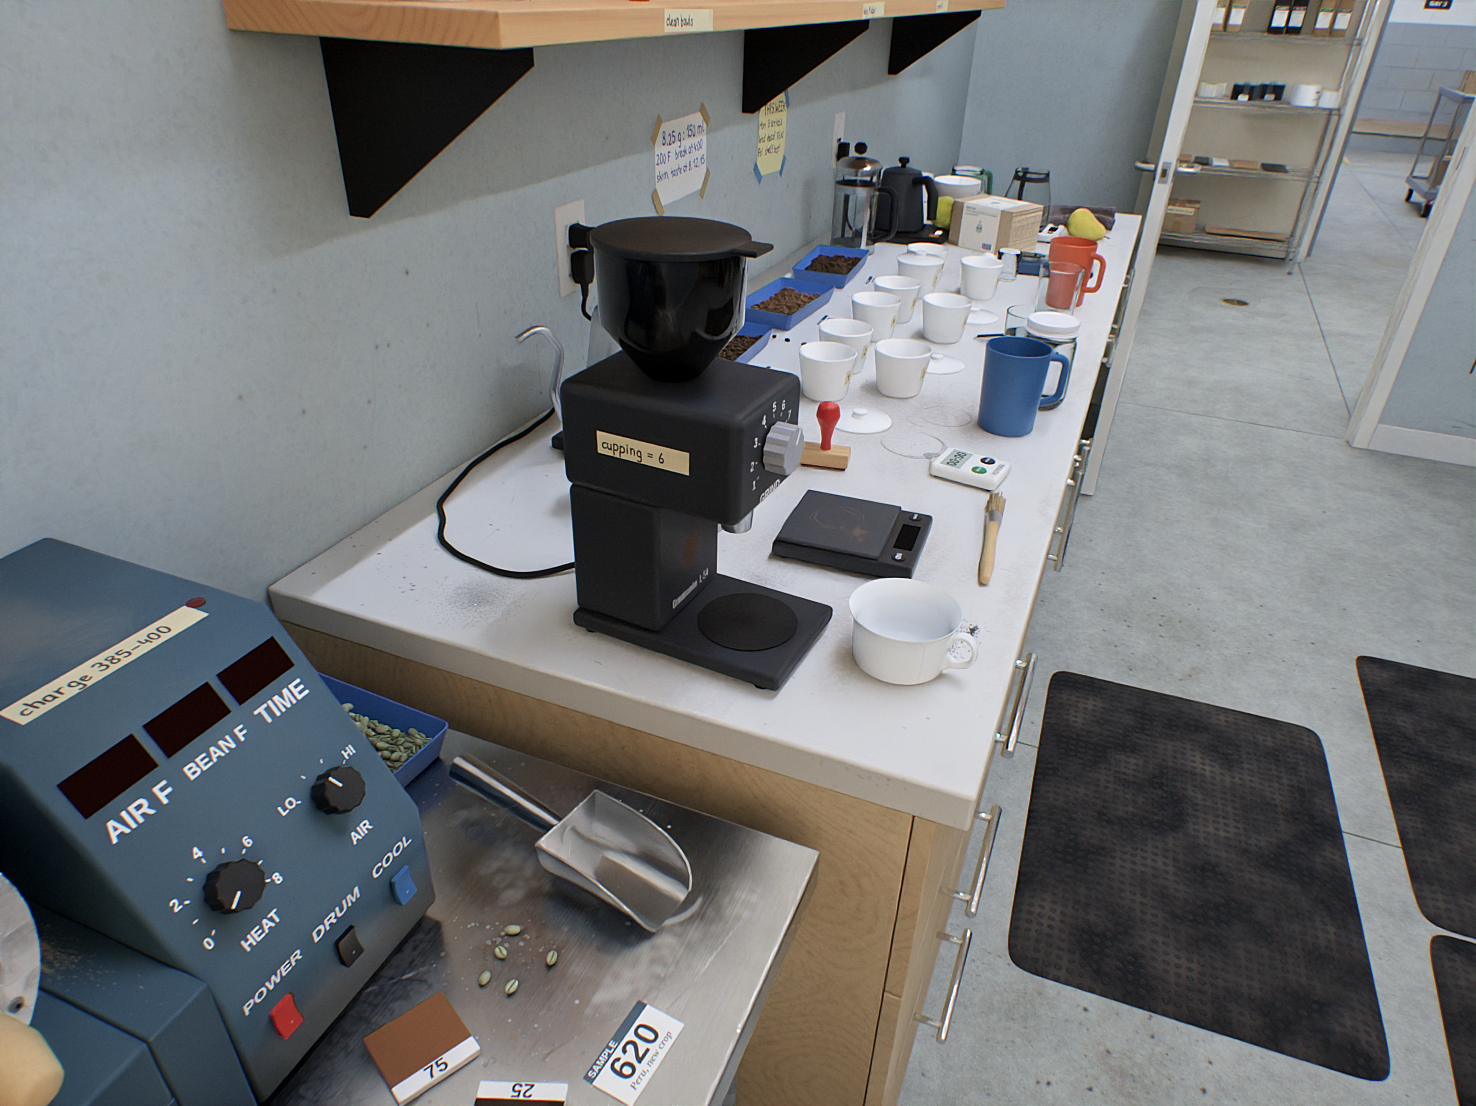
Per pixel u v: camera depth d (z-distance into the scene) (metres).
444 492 1.117
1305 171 5.838
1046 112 3.482
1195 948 1.684
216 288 0.826
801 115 2.024
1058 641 2.476
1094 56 3.346
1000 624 0.938
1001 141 3.581
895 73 2.528
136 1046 0.460
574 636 0.897
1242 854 1.872
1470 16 9.847
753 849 0.738
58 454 0.732
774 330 1.686
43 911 0.522
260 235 0.855
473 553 1.016
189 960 0.498
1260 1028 1.561
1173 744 2.138
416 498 1.115
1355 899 1.798
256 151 0.832
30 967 0.415
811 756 0.780
